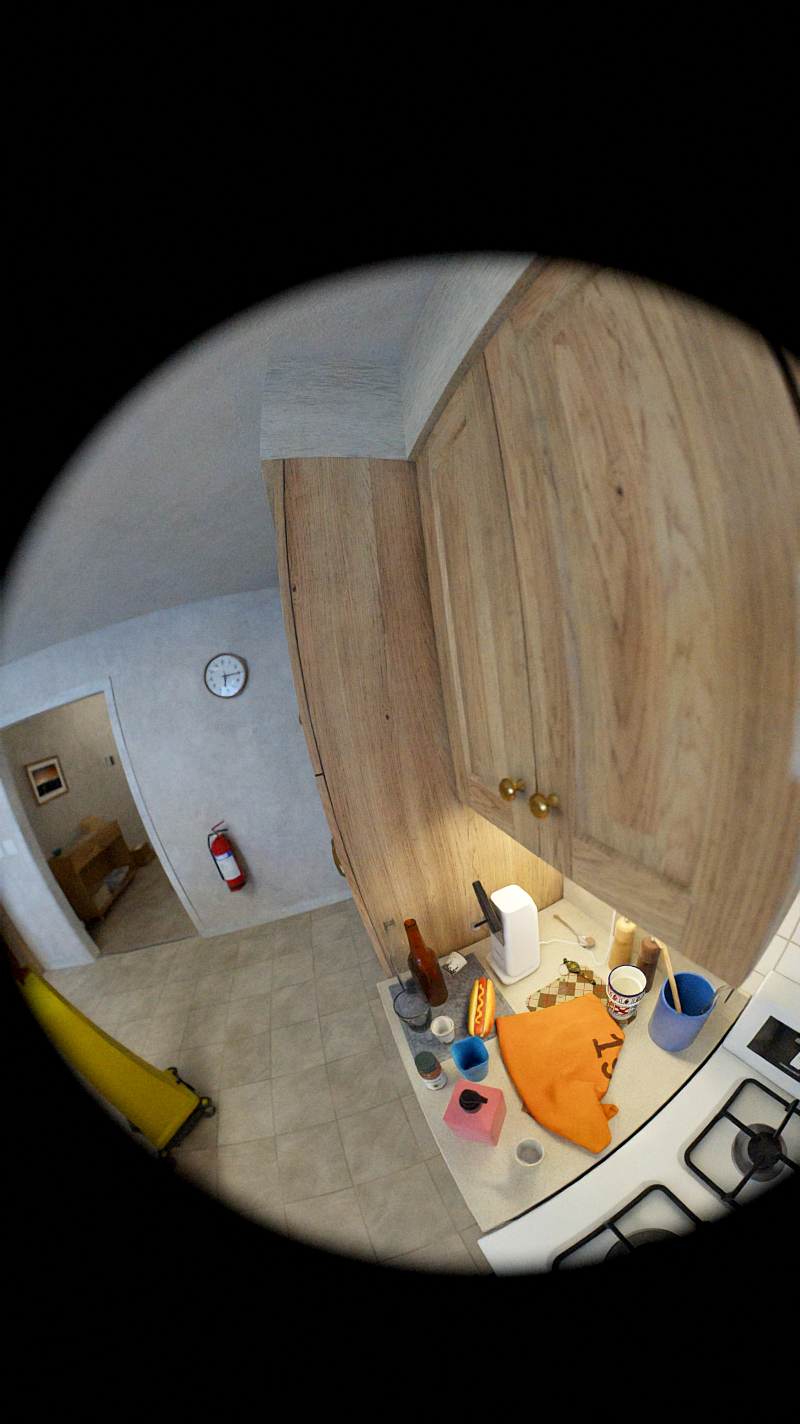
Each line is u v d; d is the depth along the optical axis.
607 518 0.221
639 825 0.283
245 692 1.799
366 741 0.605
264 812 2.005
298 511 0.441
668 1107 0.347
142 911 2.072
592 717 0.313
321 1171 0.611
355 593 0.532
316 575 0.490
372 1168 0.656
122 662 1.328
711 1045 0.431
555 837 0.412
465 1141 0.349
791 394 0.075
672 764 0.239
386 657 0.588
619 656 0.259
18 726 1.313
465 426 0.346
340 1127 0.807
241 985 1.505
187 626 1.511
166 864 1.674
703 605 0.185
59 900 1.226
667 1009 0.441
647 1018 0.537
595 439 0.195
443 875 0.752
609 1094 0.400
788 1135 0.208
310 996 1.494
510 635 0.394
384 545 0.532
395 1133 0.808
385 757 0.629
